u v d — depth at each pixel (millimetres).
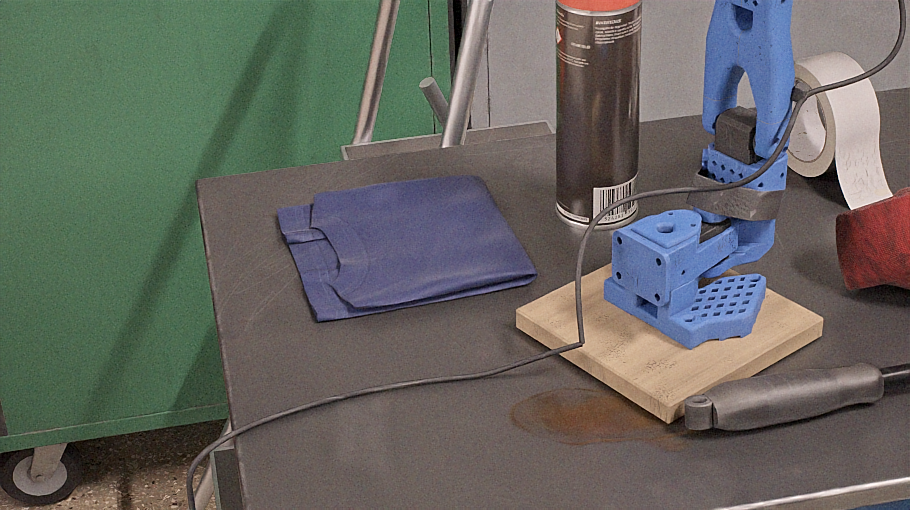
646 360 1098
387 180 1358
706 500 1000
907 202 1156
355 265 1228
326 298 1200
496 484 1020
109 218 2149
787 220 1280
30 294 2182
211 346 2283
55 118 2061
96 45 2023
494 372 1110
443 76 2144
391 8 1887
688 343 1103
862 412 1069
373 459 1045
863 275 1172
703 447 1044
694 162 1366
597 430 1063
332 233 1274
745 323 1111
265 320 1186
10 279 2164
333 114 2139
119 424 2318
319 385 1115
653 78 2211
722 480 1016
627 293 1136
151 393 2302
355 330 1171
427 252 1240
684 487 1011
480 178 1335
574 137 1242
